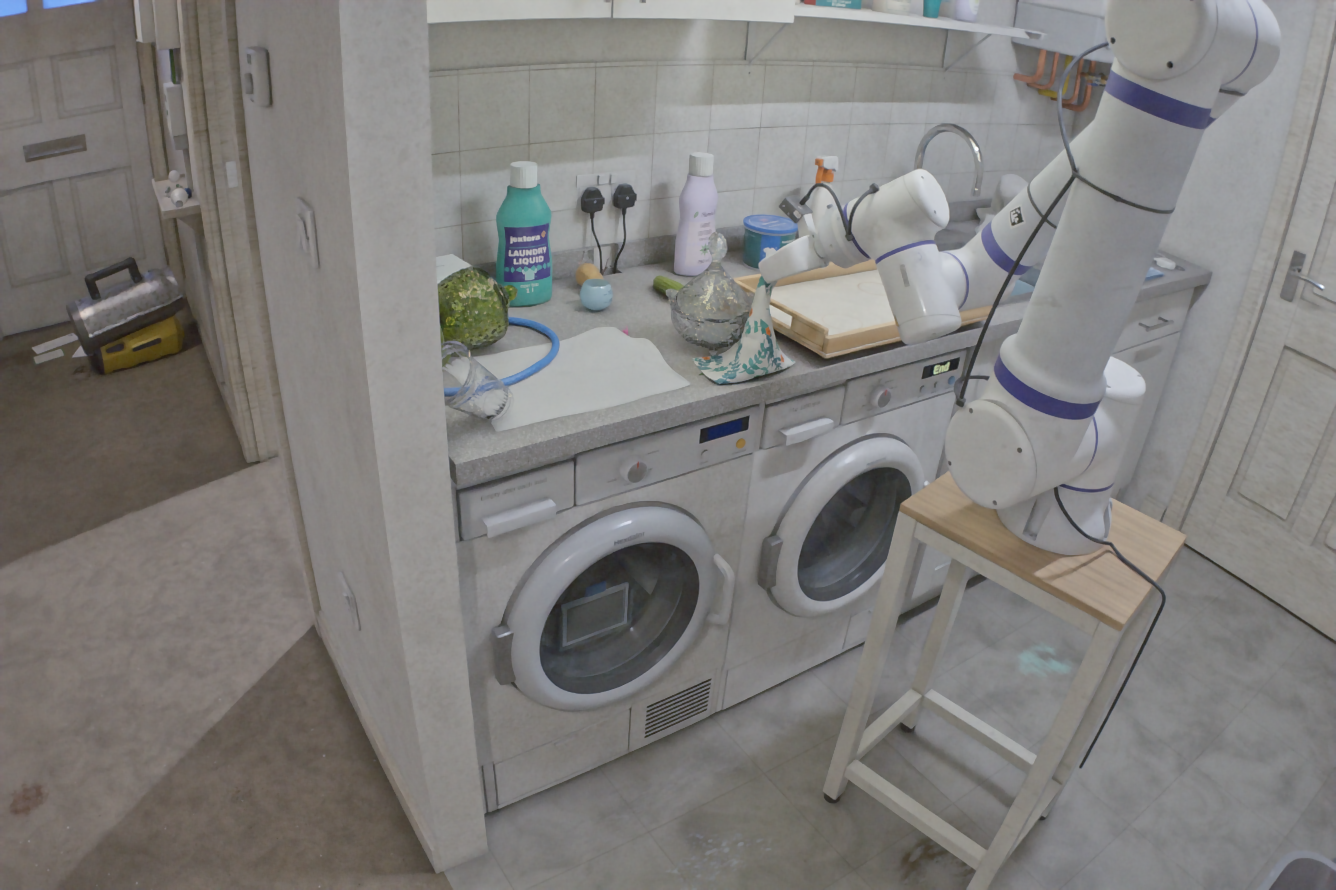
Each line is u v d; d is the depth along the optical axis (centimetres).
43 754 177.2
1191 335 249.1
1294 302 216.2
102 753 180.1
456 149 164.7
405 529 121.9
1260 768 185.5
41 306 379.4
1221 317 238.4
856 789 185.8
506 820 176.2
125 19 340.3
